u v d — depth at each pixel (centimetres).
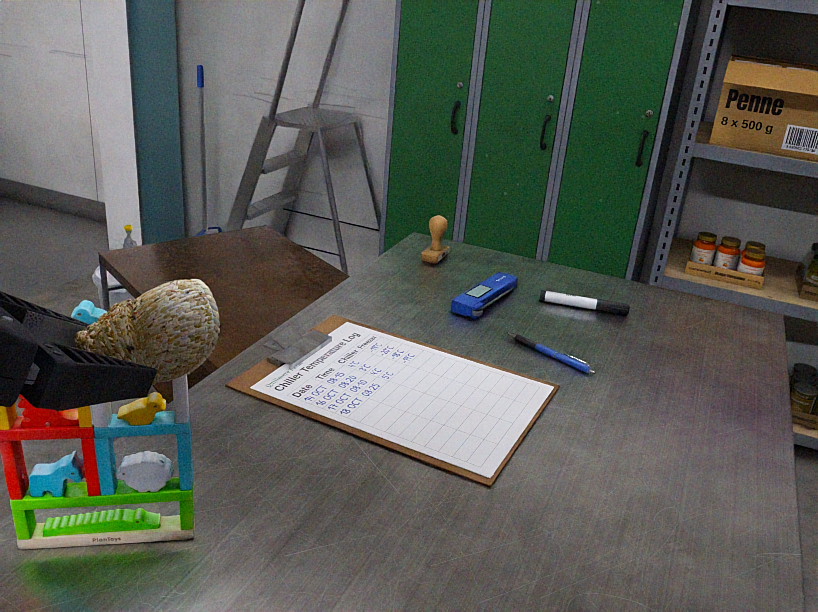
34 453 212.0
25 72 370.7
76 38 350.3
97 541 61.6
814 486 228.4
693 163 261.6
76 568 59.3
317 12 297.7
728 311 118.0
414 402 85.4
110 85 314.4
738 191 259.6
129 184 330.0
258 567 61.2
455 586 61.1
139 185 329.4
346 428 79.7
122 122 319.0
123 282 221.6
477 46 233.4
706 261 243.3
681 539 68.5
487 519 68.9
